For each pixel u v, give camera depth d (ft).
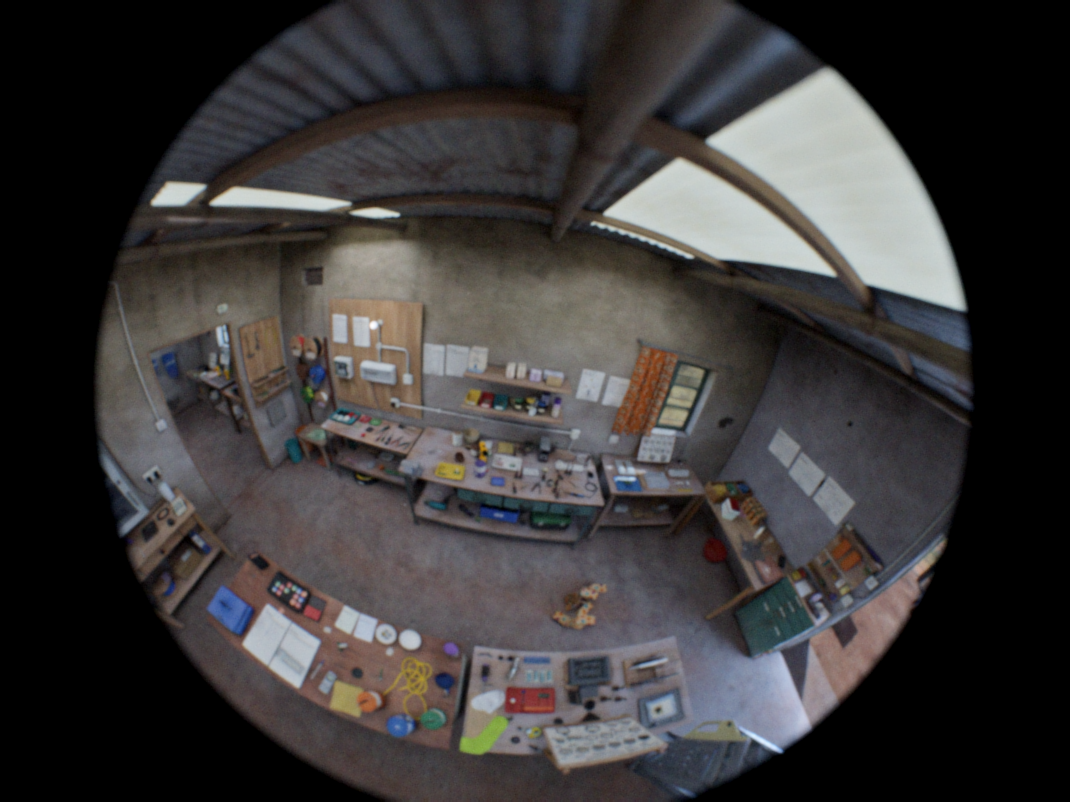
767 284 2.835
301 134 0.672
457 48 0.399
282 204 2.222
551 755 0.891
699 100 0.496
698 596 5.787
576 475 7.667
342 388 7.938
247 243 2.810
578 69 0.564
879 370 1.974
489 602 5.622
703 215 2.135
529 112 0.860
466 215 5.772
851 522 2.558
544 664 2.559
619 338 7.175
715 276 4.304
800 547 4.003
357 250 6.035
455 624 4.729
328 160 1.354
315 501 6.758
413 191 3.286
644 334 7.089
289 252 5.740
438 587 5.693
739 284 3.565
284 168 1.115
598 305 6.802
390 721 0.940
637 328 7.025
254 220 1.507
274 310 6.311
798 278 2.291
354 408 8.449
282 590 2.086
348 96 0.574
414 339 7.166
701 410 8.108
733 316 6.620
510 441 8.754
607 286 6.566
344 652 1.753
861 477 2.682
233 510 4.316
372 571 5.415
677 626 4.843
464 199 3.479
